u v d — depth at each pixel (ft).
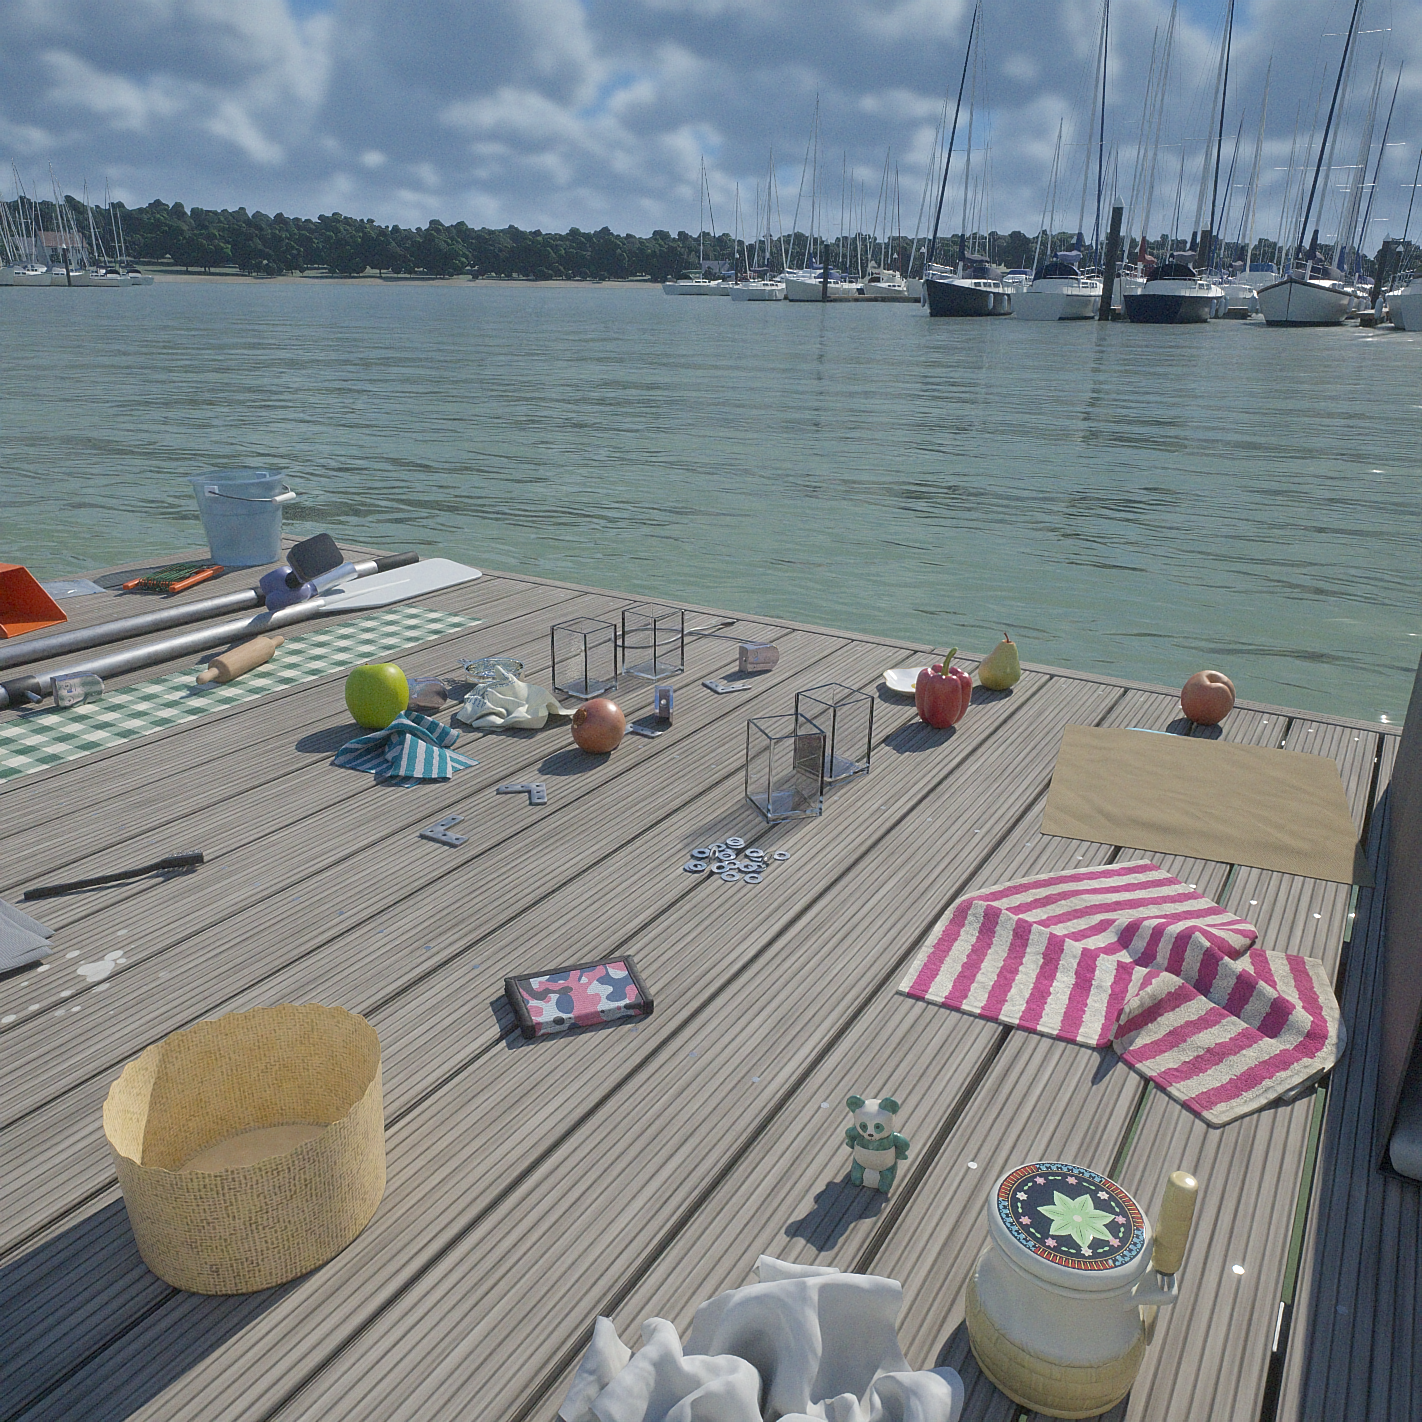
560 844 4.486
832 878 4.265
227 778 5.038
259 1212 2.404
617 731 5.262
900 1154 2.791
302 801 4.828
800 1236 2.653
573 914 3.995
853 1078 3.185
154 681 6.233
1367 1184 2.829
